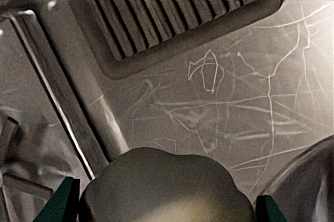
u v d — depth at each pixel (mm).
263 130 529
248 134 534
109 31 544
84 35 553
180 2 520
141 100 559
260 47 510
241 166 545
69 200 223
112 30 548
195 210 214
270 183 320
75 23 560
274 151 531
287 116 518
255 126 530
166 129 559
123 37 541
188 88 541
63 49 572
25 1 571
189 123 550
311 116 511
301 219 393
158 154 223
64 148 568
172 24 527
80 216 230
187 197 214
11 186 599
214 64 527
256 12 495
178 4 521
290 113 517
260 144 533
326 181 411
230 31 507
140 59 541
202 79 534
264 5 492
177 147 560
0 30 584
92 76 569
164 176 217
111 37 545
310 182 381
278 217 226
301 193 376
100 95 572
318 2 485
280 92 515
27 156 613
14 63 589
